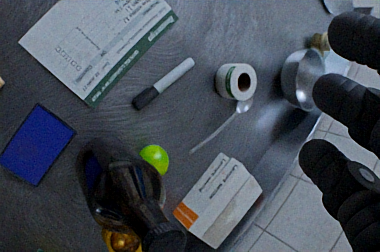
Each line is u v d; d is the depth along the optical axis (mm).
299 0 551
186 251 529
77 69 310
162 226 189
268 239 468
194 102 440
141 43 353
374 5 741
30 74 279
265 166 569
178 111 425
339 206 82
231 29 447
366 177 78
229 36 448
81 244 376
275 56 539
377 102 70
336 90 86
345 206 76
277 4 505
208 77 444
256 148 575
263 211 504
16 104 277
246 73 435
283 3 517
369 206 67
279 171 535
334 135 533
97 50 319
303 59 574
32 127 288
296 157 531
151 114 397
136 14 336
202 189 467
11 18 244
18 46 260
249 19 467
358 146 472
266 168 563
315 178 94
